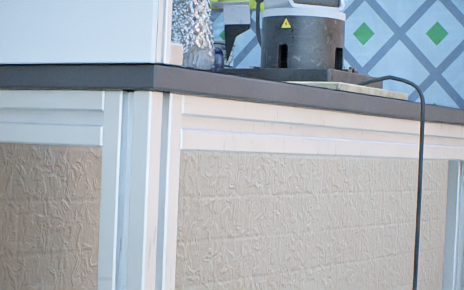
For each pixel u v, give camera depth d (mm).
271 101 1066
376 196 3053
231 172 2410
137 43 907
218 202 2370
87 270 2005
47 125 972
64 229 1947
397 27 1719
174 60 929
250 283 2496
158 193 948
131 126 940
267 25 1316
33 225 1877
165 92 947
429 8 1693
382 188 3085
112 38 919
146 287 923
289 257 2645
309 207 2721
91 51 930
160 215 946
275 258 2588
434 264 3447
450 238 1612
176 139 952
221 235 2385
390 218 3141
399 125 1345
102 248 940
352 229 2932
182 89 938
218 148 1008
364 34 1746
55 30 949
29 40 963
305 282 2719
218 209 2371
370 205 3022
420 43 1700
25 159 1855
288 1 1296
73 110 962
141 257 920
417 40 1702
